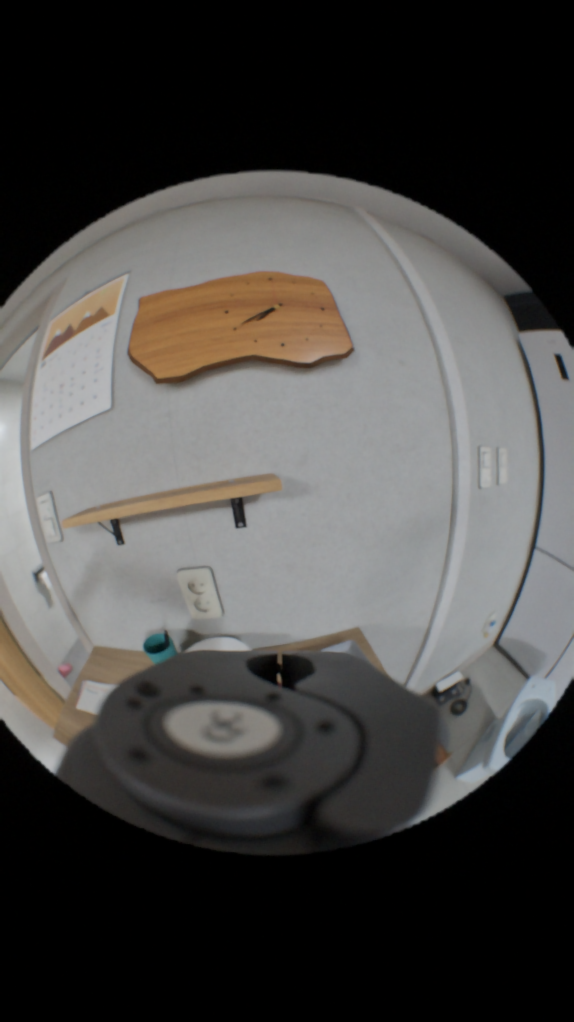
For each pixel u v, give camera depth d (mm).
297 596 492
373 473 443
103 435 361
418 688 746
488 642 810
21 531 962
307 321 318
